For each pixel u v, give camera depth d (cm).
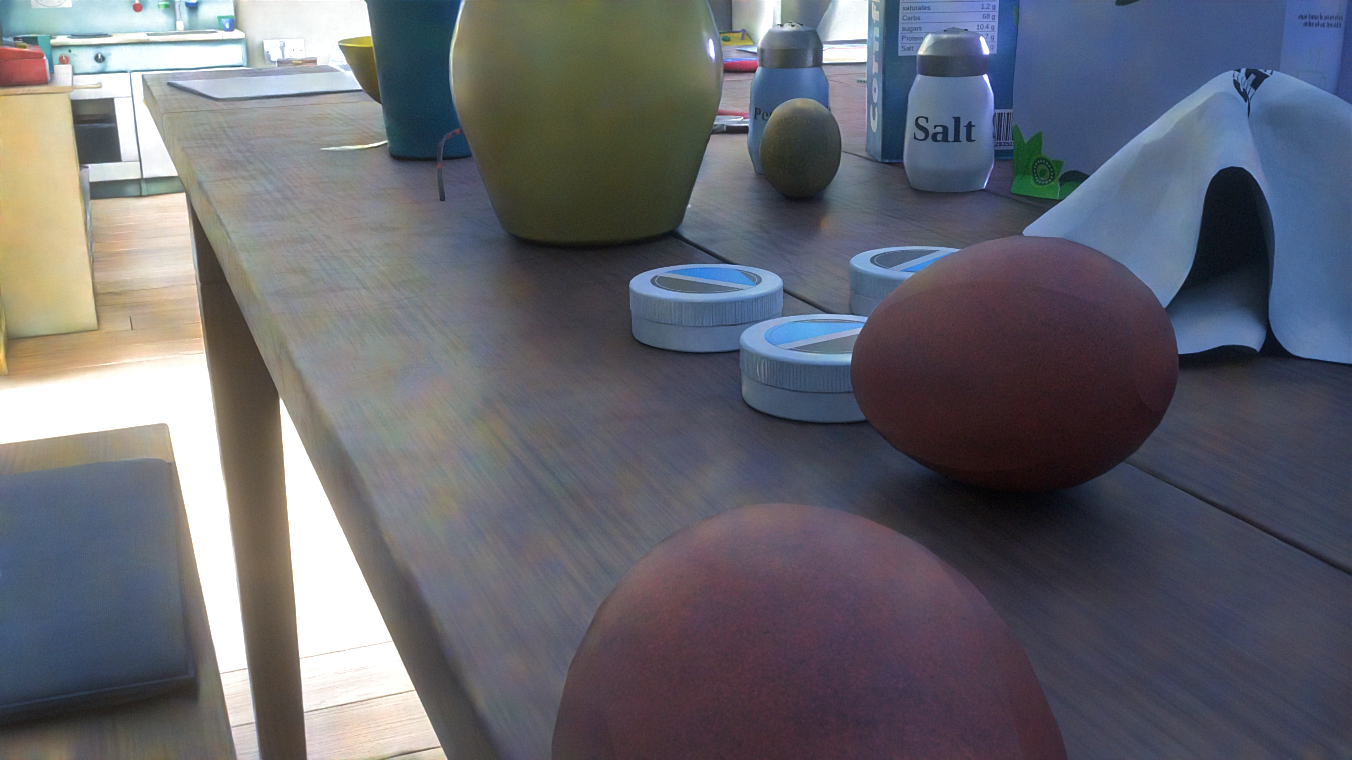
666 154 59.4
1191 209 44.8
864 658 14.9
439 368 44.6
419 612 29.2
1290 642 27.0
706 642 15.3
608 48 56.5
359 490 35.4
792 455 36.8
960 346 31.4
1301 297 46.1
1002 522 32.5
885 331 33.5
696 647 15.3
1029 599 28.8
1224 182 50.4
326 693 175.6
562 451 37.4
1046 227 51.2
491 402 41.3
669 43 57.6
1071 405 30.7
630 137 58.0
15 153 321.9
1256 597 28.8
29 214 326.3
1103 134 67.5
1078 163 69.1
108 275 392.3
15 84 322.5
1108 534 31.8
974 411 31.4
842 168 79.7
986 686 15.3
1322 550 30.9
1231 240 49.2
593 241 60.4
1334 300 46.2
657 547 17.7
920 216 66.4
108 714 83.9
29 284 330.1
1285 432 38.0
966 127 70.9
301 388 44.1
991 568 30.2
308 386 43.2
